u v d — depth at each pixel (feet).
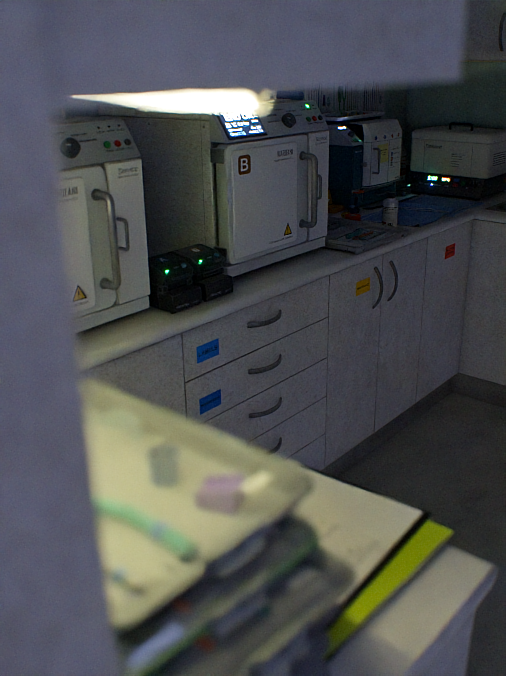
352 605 2.752
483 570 2.993
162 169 6.890
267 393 7.161
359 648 2.609
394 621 2.733
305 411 7.776
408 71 1.631
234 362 6.649
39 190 0.956
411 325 9.248
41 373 1.027
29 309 0.987
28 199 0.947
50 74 0.929
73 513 1.135
